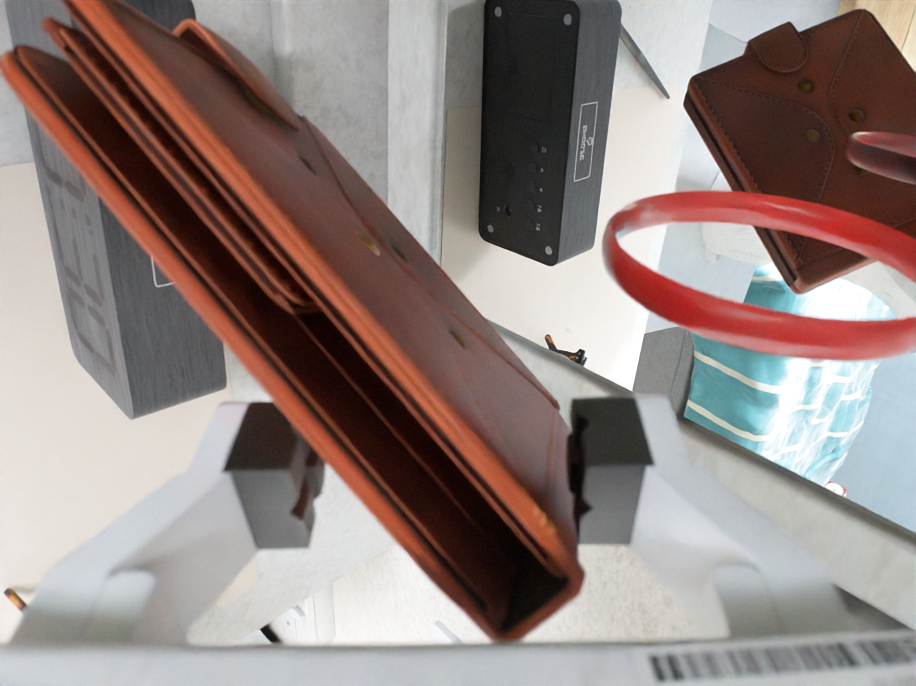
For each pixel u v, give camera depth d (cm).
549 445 13.6
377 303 9.8
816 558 7.9
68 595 7.7
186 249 9.5
